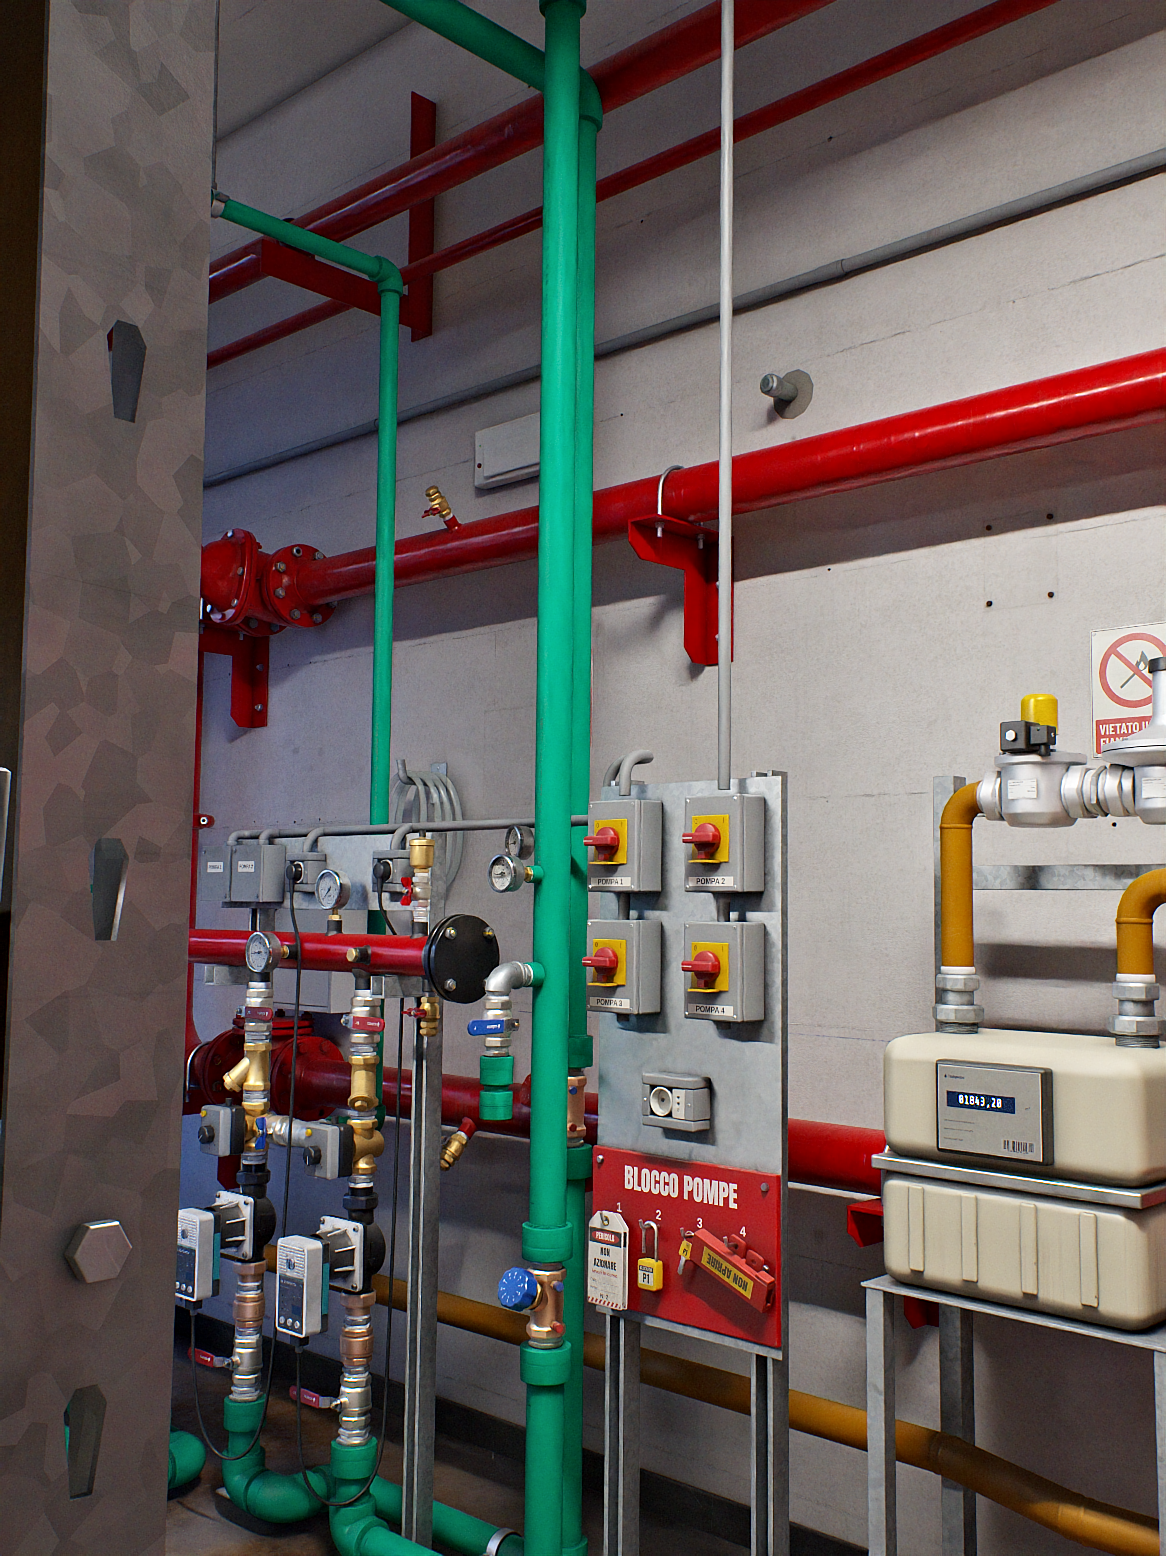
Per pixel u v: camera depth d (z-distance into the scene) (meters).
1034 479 2.712
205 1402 3.806
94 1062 0.281
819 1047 2.945
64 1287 0.275
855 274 3.012
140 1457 0.284
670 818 2.464
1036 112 2.762
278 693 4.289
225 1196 3.131
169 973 0.293
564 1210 2.547
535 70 2.789
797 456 2.834
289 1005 3.940
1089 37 2.701
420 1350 2.840
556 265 2.666
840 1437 2.475
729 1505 3.012
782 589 3.083
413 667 3.882
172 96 0.304
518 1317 3.023
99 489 0.288
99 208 0.291
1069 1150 2.031
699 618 3.191
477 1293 3.560
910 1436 2.394
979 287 2.817
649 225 3.411
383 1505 2.977
